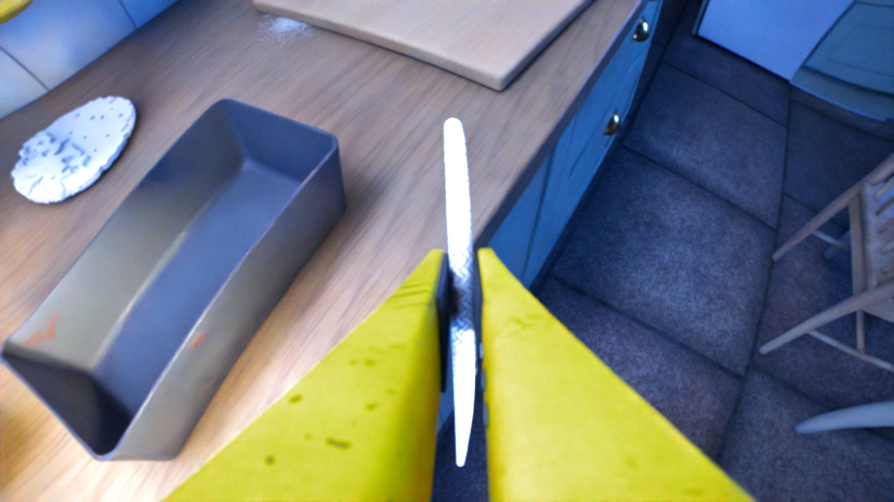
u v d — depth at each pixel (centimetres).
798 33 160.0
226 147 33.5
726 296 127.1
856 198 95.0
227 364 26.4
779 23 161.8
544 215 80.4
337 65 42.7
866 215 87.7
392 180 35.0
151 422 20.5
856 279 84.9
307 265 31.5
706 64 186.5
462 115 38.4
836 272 129.2
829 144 161.7
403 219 33.2
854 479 96.6
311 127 28.5
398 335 6.2
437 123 38.0
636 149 157.1
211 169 32.9
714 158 155.3
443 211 33.4
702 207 143.8
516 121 37.9
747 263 132.5
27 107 44.5
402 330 6.3
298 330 29.1
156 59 47.1
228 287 23.3
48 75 45.2
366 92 40.3
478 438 110.6
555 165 67.4
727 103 172.2
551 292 130.0
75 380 24.5
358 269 31.3
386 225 33.0
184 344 21.3
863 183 92.8
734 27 176.9
